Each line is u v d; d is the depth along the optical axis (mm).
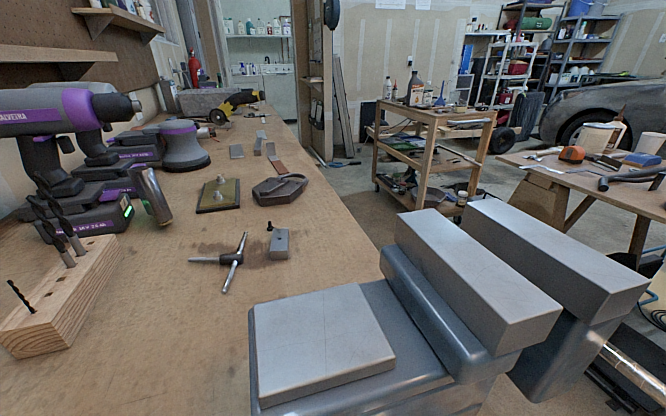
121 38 1128
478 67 4291
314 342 155
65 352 272
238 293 338
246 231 433
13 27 585
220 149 891
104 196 451
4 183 535
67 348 276
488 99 4006
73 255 346
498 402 1032
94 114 393
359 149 3644
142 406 228
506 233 187
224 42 3699
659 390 169
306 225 473
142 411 225
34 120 362
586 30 4920
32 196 284
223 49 3427
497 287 138
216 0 3325
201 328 294
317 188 608
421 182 1843
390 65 3830
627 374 182
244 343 278
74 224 430
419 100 1887
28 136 376
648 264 1363
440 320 152
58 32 732
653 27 4220
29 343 262
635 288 138
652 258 1385
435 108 1700
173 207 541
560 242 170
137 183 458
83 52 641
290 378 137
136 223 489
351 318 169
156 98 1528
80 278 308
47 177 406
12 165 558
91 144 531
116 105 394
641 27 4344
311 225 473
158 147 701
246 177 673
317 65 3173
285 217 499
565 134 3119
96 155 541
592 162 1155
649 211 790
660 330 1288
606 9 4718
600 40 4602
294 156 813
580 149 1122
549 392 188
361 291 188
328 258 394
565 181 989
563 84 4815
